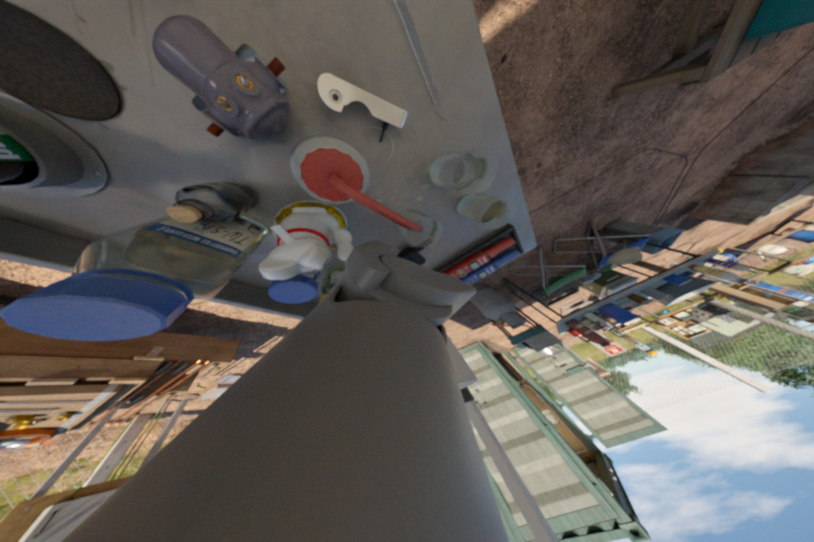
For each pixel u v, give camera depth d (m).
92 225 0.186
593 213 1.579
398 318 0.057
